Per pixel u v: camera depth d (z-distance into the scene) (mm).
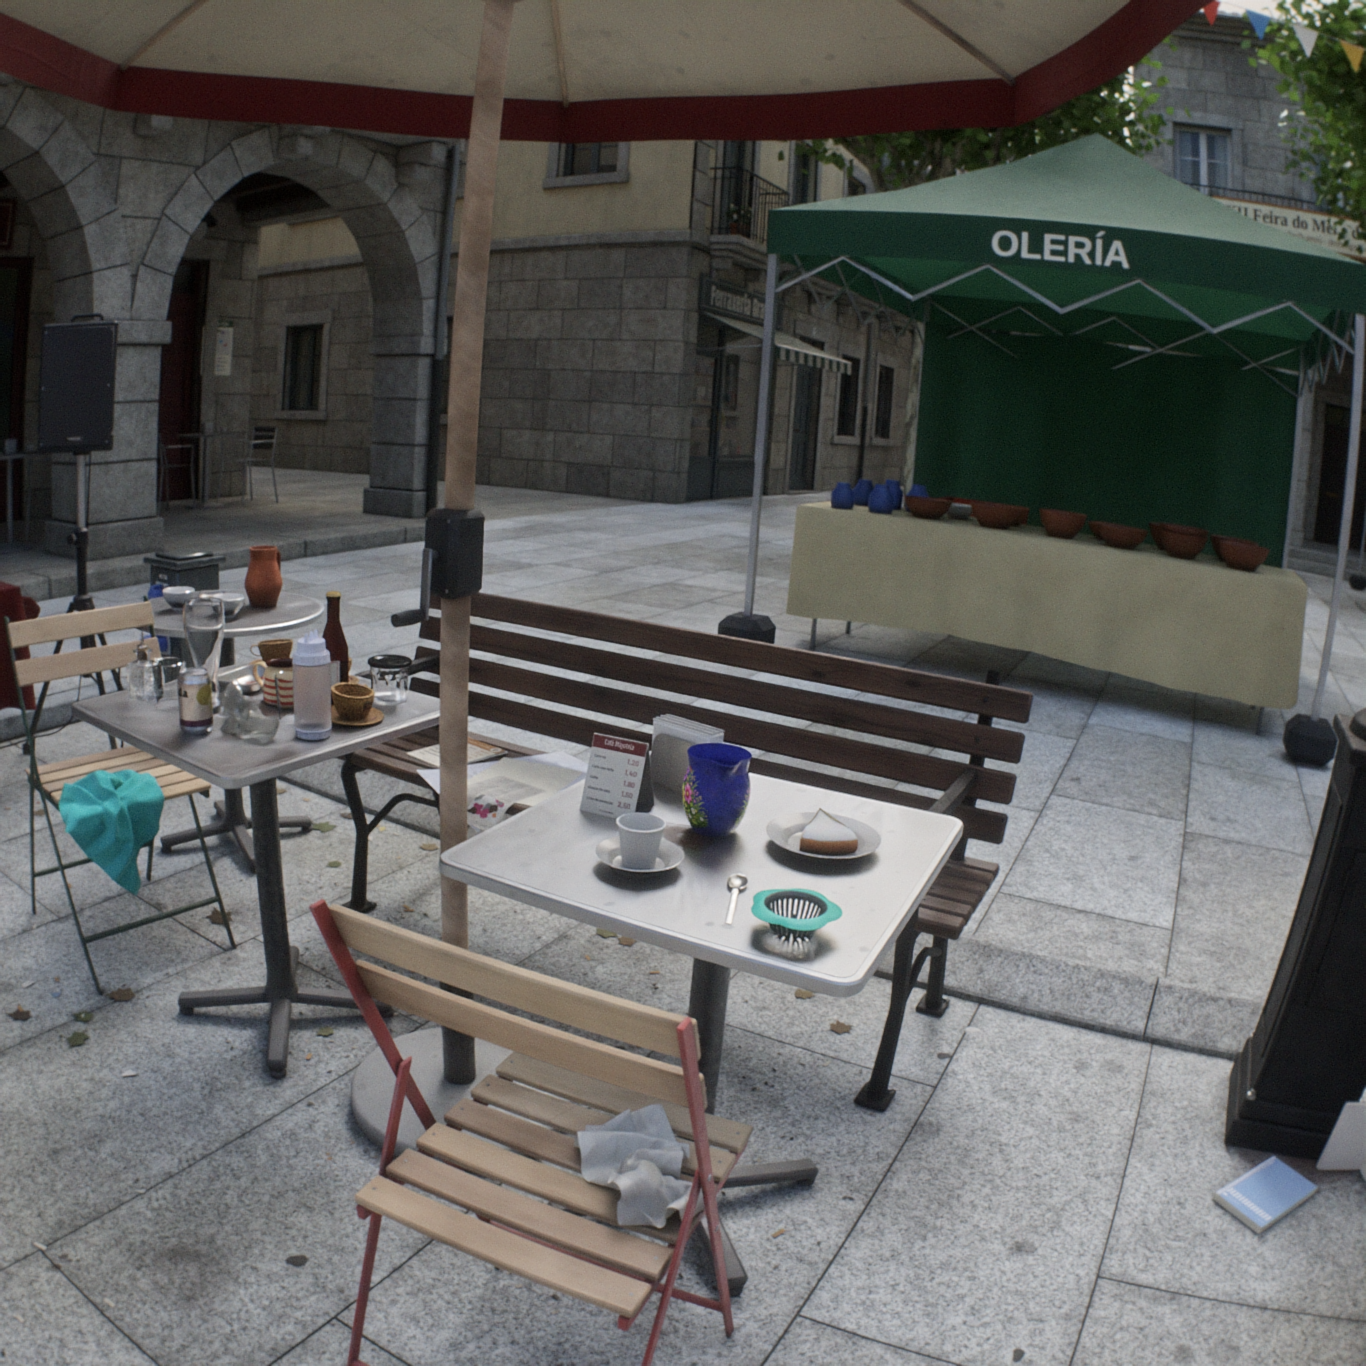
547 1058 1010
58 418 3136
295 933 2516
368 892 2789
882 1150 1850
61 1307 1178
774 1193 1723
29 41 1549
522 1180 1138
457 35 2153
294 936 2500
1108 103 9180
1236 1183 1625
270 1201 1557
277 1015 2044
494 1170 1151
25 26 1514
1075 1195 1680
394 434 9269
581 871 1380
